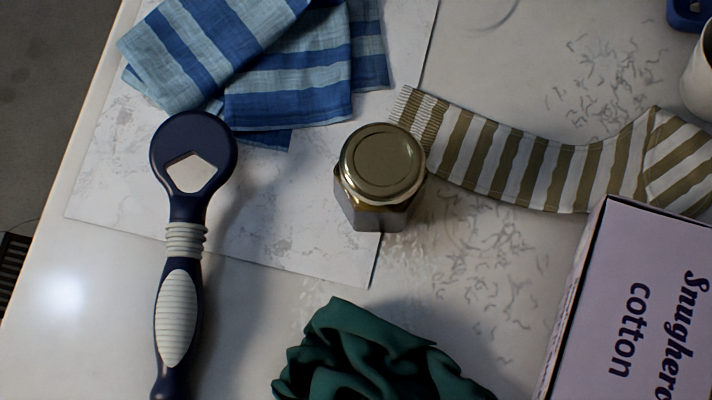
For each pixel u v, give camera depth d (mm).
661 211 644
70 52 1778
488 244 695
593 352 609
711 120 723
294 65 733
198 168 711
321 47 737
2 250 1650
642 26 755
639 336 613
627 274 627
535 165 712
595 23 756
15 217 1670
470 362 666
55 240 693
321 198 704
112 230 696
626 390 602
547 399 627
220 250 690
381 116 726
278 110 723
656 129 712
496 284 685
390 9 757
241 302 679
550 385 630
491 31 753
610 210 641
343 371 654
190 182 707
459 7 760
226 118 713
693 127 714
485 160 714
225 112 715
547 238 697
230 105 716
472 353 668
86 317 675
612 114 730
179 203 664
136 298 680
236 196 704
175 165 712
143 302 679
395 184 636
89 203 701
